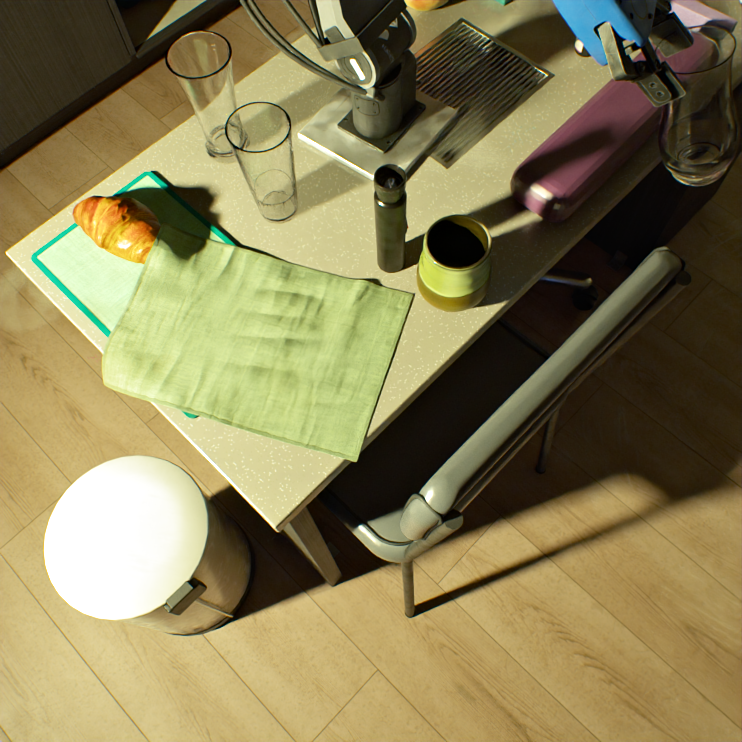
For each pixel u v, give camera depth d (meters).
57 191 1.877
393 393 0.782
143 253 0.837
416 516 0.658
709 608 1.390
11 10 1.581
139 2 1.998
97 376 1.648
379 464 1.061
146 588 1.051
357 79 0.823
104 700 1.361
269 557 1.462
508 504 1.488
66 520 1.095
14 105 1.748
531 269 0.842
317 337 0.812
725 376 1.591
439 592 1.421
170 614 1.137
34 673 1.385
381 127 0.898
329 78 0.823
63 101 1.845
